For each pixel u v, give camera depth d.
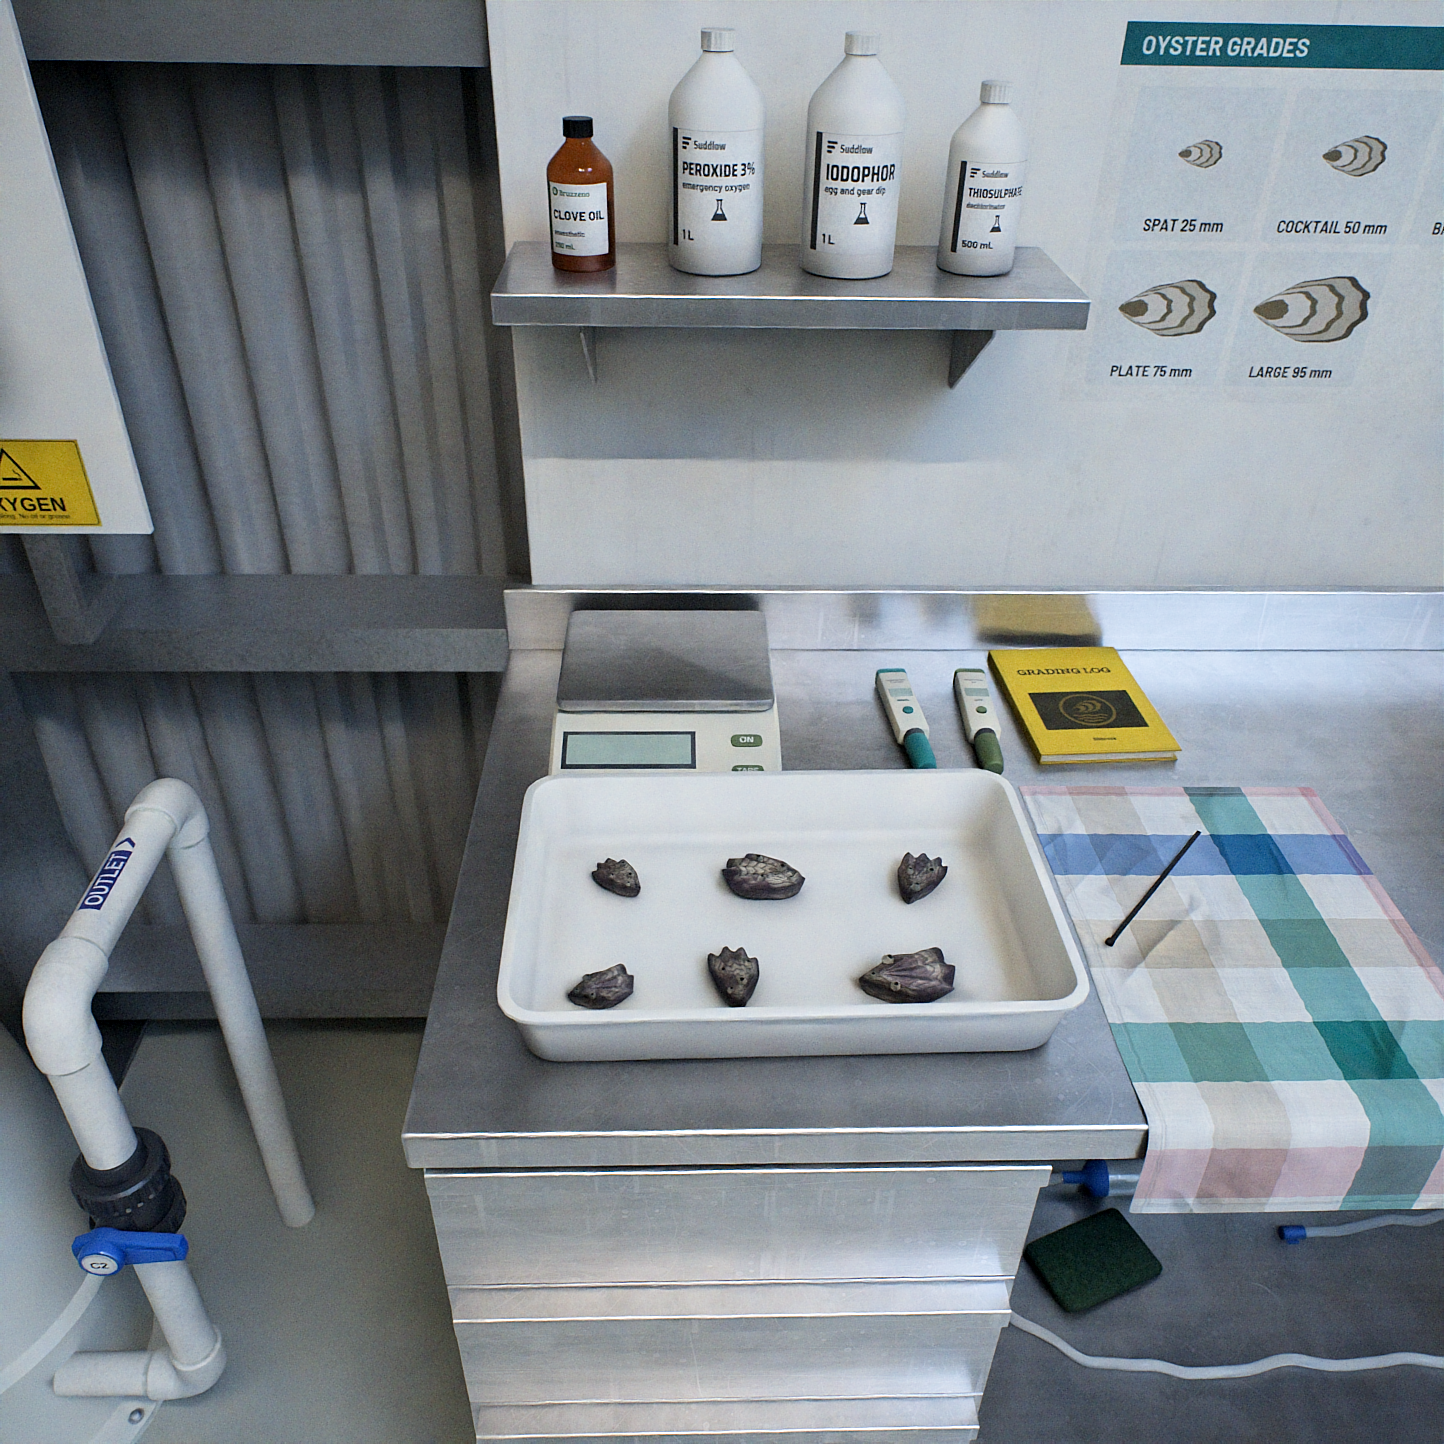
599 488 1.447
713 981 1.013
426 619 1.583
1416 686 1.417
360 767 1.889
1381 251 1.316
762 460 1.433
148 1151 1.252
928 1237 1.030
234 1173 1.884
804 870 1.129
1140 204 1.282
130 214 1.433
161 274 1.450
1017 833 1.084
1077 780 1.256
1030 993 1.006
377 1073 2.046
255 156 1.402
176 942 2.011
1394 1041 0.977
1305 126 1.244
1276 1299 1.556
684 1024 0.912
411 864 1.985
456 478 1.633
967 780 1.149
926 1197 0.998
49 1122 1.445
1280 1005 1.007
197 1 1.165
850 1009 0.904
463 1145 0.895
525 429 1.403
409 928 2.047
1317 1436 1.419
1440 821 1.212
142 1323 1.632
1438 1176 0.936
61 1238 1.432
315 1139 1.937
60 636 1.432
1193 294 1.337
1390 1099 0.927
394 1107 1.990
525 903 1.010
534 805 1.102
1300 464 1.455
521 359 1.357
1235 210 1.288
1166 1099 0.923
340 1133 1.948
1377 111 1.237
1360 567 1.537
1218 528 1.500
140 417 1.548
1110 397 1.401
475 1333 1.040
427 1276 1.752
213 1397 1.608
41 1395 1.450
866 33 1.094
